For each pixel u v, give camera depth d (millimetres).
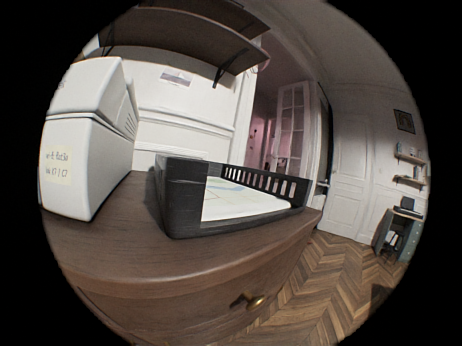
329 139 1743
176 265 61
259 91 2878
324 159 1693
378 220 961
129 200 128
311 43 829
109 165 103
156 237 82
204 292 79
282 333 240
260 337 237
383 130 907
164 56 310
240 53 351
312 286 630
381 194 993
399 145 575
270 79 2266
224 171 481
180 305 65
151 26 123
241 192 270
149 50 253
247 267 86
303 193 239
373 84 718
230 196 222
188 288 55
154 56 283
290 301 520
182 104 432
